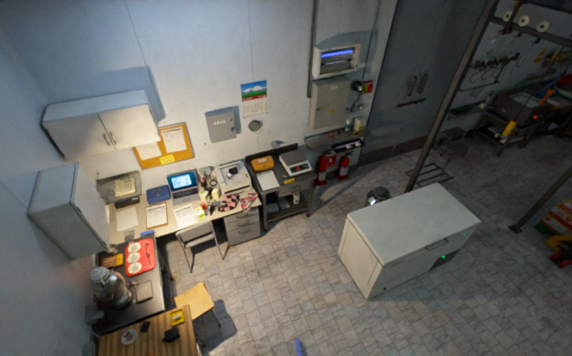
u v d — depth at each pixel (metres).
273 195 4.242
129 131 2.606
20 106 2.103
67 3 2.127
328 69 3.370
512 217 4.281
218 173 3.496
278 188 3.485
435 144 5.344
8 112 1.930
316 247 3.867
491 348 3.015
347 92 3.543
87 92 2.556
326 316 3.226
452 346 3.024
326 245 3.892
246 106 3.285
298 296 3.385
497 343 3.050
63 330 1.841
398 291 3.444
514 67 4.858
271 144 3.757
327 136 4.033
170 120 3.034
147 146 3.103
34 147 2.132
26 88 2.269
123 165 3.155
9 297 1.469
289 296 3.384
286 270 3.621
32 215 1.819
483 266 3.696
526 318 3.238
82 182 2.122
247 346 2.999
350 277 3.565
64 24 2.196
